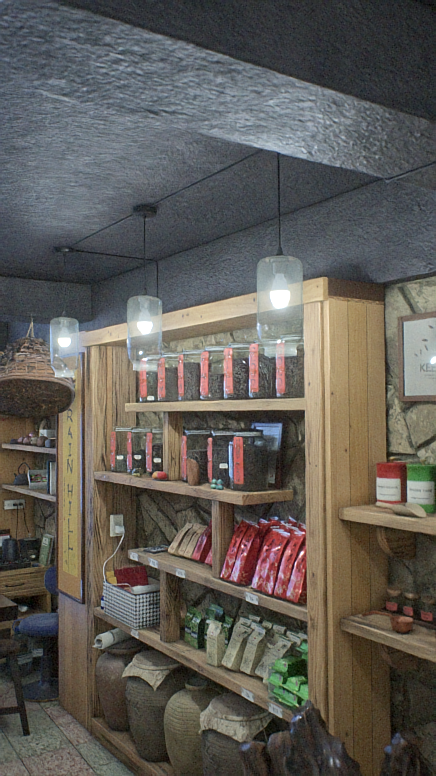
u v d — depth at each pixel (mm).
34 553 5711
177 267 3981
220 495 3174
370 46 1457
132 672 3714
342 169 2625
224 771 3041
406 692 2694
